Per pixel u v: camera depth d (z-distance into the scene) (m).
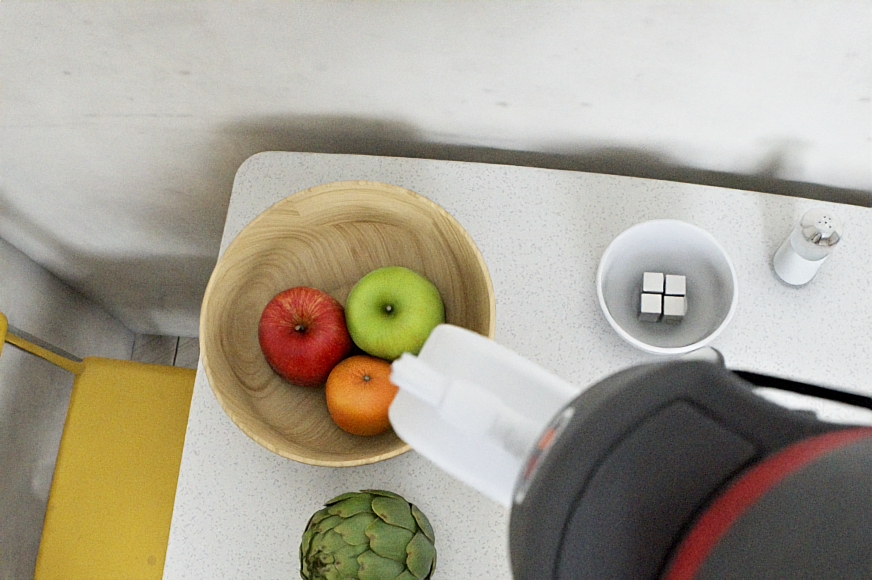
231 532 0.735
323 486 0.730
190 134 0.799
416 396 0.243
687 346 0.655
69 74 0.704
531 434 0.212
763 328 0.699
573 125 0.698
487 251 0.735
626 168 0.755
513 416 0.212
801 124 0.633
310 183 0.763
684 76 0.603
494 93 0.669
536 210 0.734
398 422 0.248
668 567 0.157
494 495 0.232
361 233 0.724
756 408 0.153
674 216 0.719
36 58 0.681
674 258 0.699
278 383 0.726
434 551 0.654
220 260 0.688
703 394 0.152
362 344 0.676
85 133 0.814
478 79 0.652
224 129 0.783
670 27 0.550
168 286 1.281
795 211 0.706
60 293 1.309
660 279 0.685
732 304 0.653
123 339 1.537
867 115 0.602
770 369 0.694
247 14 0.601
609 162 0.750
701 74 0.596
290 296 0.672
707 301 0.691
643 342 0.692
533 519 0.160
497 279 0.731
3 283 1.159
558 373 0.716
